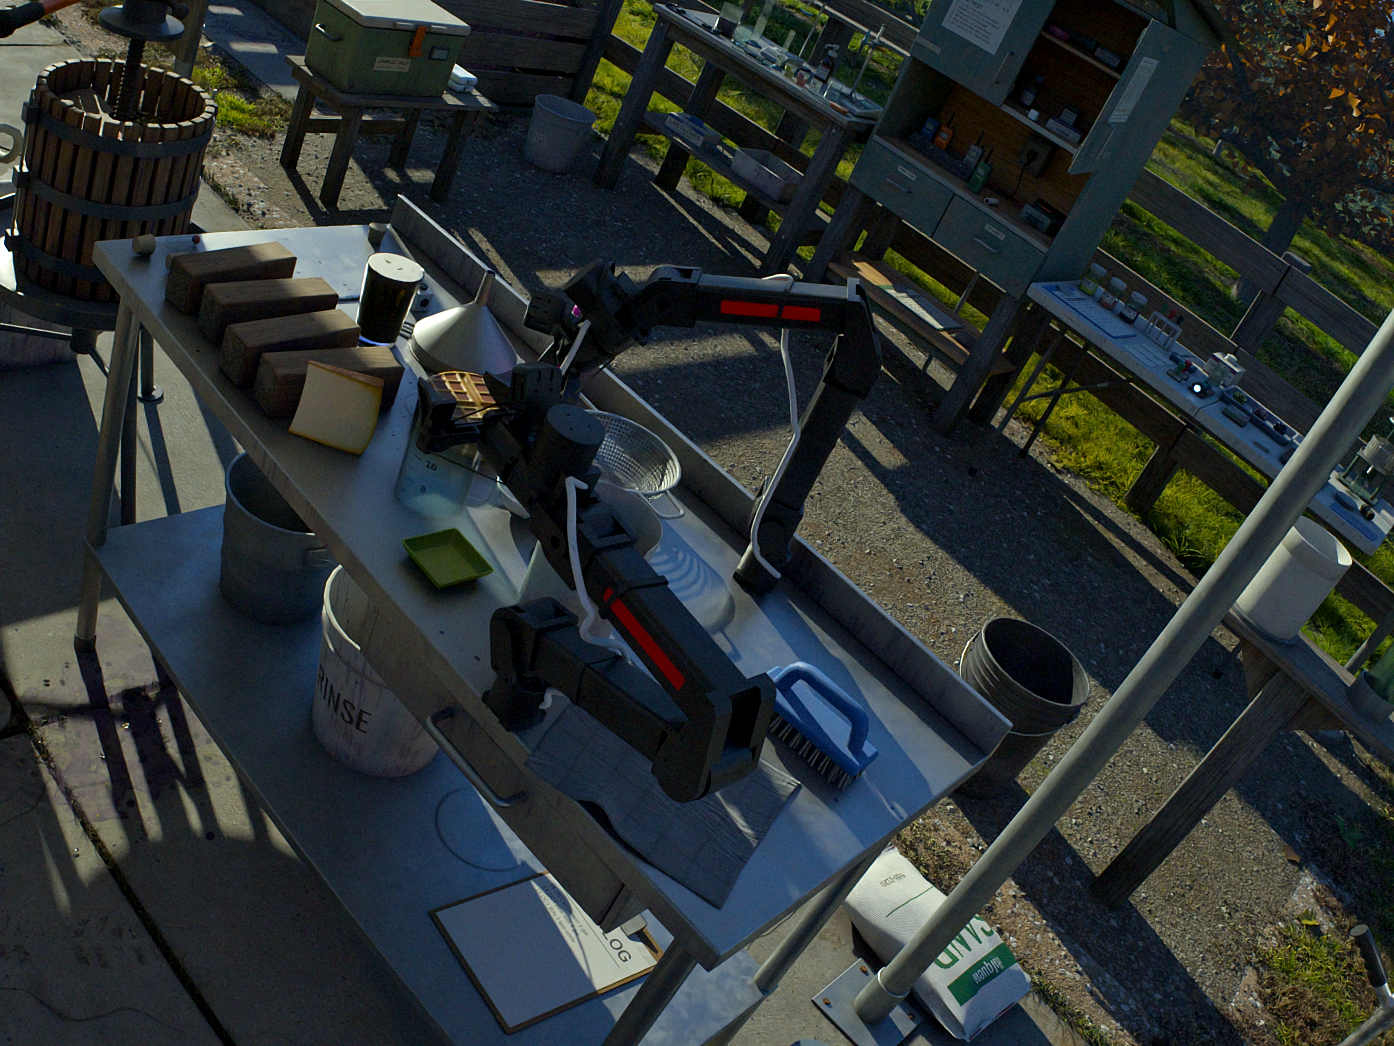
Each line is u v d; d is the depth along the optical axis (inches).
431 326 72.73
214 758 85.15
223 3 218.90
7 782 75.65
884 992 87.54
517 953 69.89
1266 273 168.43
